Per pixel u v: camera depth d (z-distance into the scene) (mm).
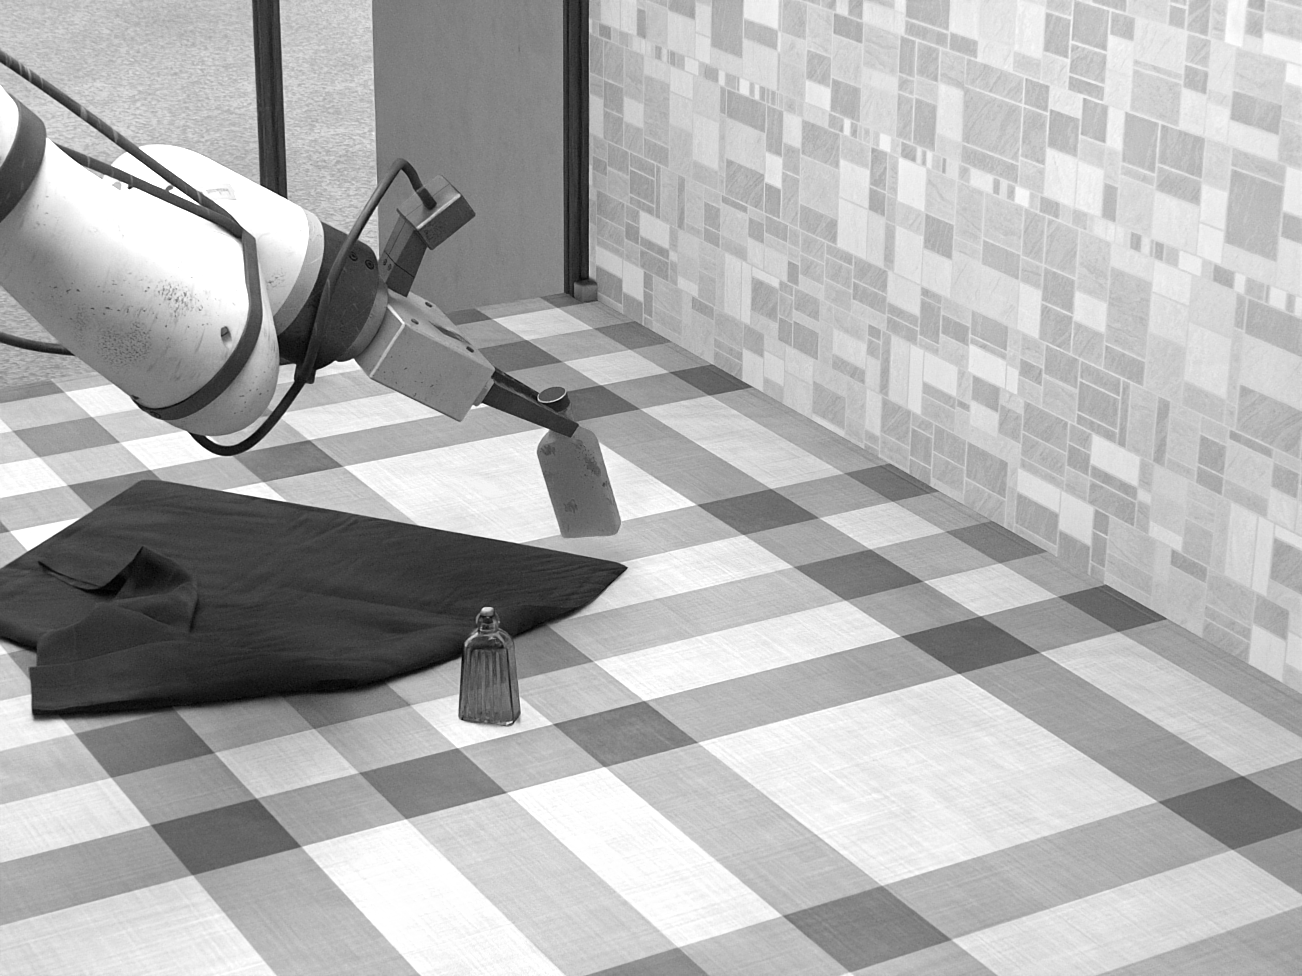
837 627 2069
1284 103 1874
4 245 1642
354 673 1952
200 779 1835
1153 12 1975
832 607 2103
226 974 1610
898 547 2213
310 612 2081
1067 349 2136
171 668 1948
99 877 1713
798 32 2387
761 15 2434
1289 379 1921
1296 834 1777
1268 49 1878
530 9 3373
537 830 1774
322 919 1669
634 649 2030
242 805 1802
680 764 1861
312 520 2249
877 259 2345
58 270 1664
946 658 2020
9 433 2436
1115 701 1956
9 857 1735
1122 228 2050
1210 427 2004
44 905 1681
